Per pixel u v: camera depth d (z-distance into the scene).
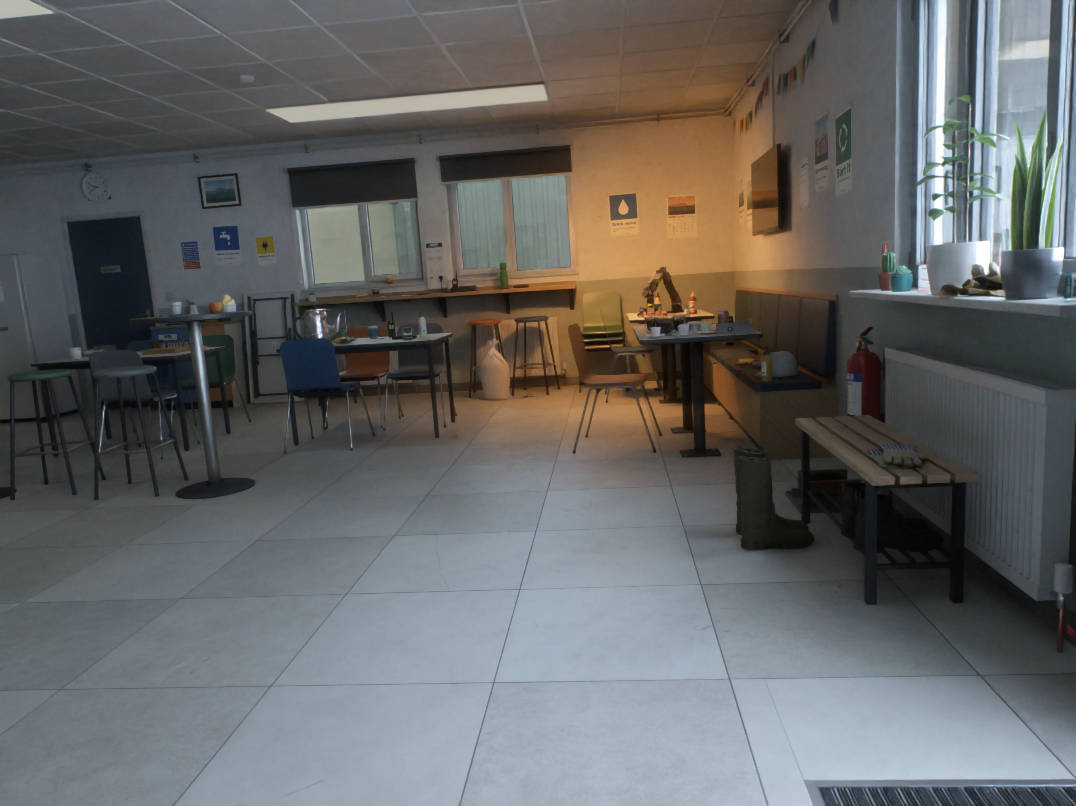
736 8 4.762
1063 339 2.171
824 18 4.279
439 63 5.520
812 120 4.623
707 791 1.671
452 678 2.222
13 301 7.811
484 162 7.794
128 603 2.943
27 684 2.354
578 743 1.873
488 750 1.869
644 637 2.395
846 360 4.189
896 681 2.054
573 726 1.945
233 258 8.214
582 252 7.890
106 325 8.465
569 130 7.701
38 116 6.271
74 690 2.297
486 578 2.958
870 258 3.727
